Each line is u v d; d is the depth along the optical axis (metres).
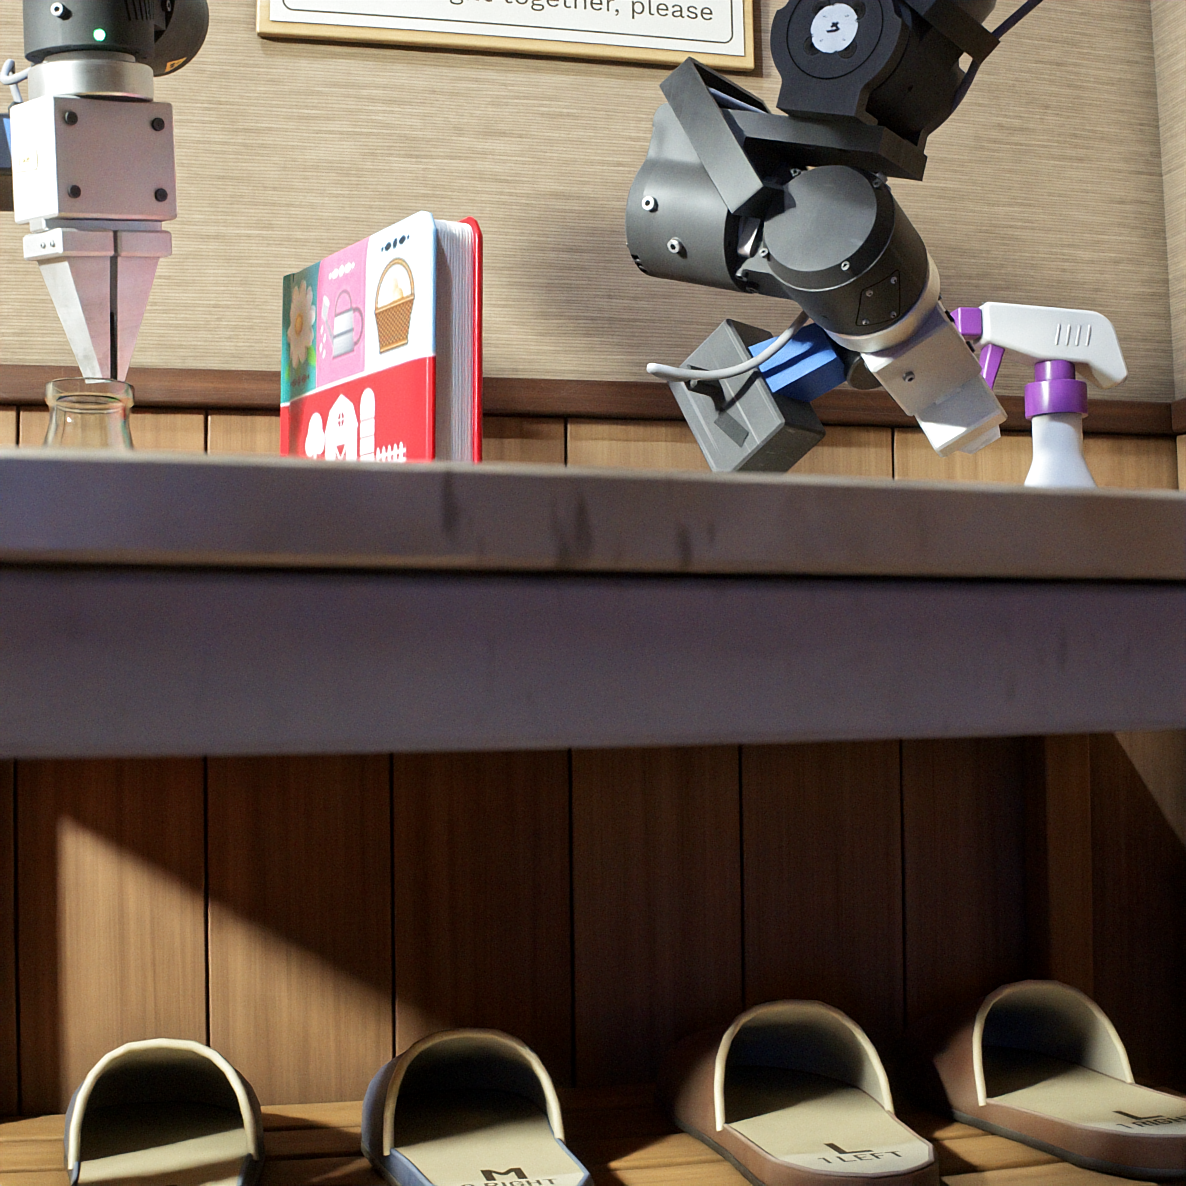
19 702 0.228
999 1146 0.833
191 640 0.237
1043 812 1.043
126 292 0.757
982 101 1.114
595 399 1.016
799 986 1.027
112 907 0.934
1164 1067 1.084
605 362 1.036
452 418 0.720
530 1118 0.855
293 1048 0.952
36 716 0.229
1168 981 1.089
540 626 0.256
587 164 1.043
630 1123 0.898
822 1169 0.730
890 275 0.686
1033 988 0.912
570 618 0.258
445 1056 0.896
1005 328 0.905
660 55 1.052
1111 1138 0.774
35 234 0.742
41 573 0.232
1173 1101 0.836
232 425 0.971
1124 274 1.130
